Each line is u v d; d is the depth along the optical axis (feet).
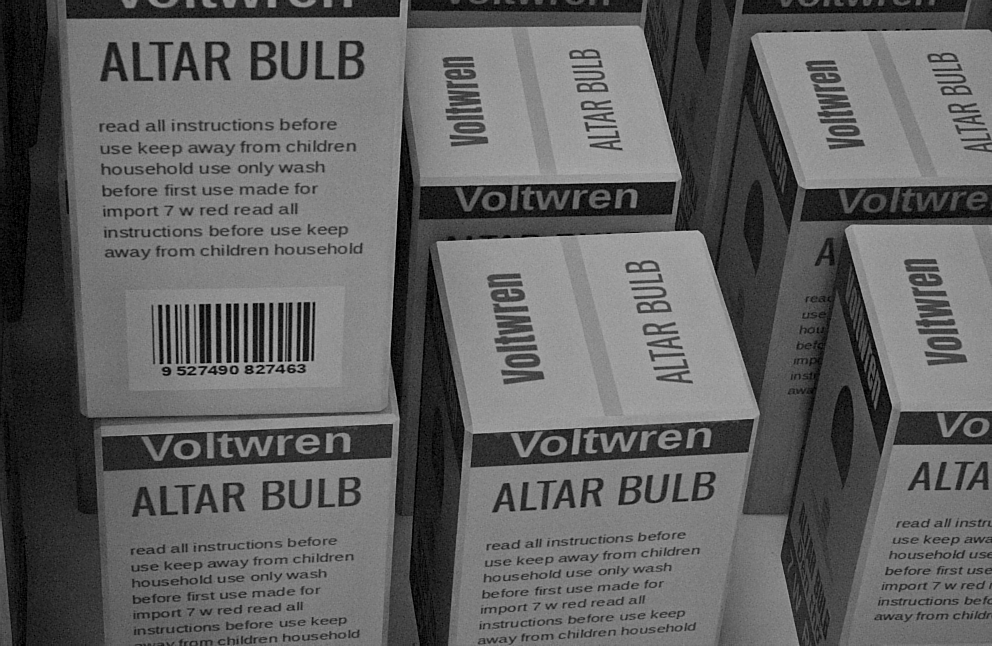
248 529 1.478
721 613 1.569
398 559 1.761
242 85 1.278
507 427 1.439
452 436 1.491
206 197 1.322
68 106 1.278
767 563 1.780
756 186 1.732
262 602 1.520
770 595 1.758
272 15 1.253
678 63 2.004
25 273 1.955
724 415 1.457
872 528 1.535
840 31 1.821
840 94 1.688
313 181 1.322
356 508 1.478
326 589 1.520
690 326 1.508
